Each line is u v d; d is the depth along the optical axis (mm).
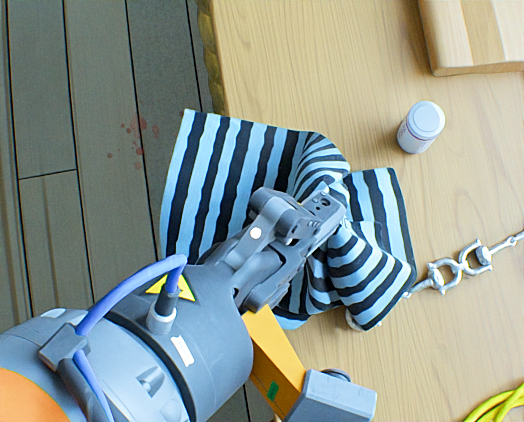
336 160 524
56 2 1488
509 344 567
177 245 570
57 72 1465
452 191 583
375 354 564
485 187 584
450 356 565
